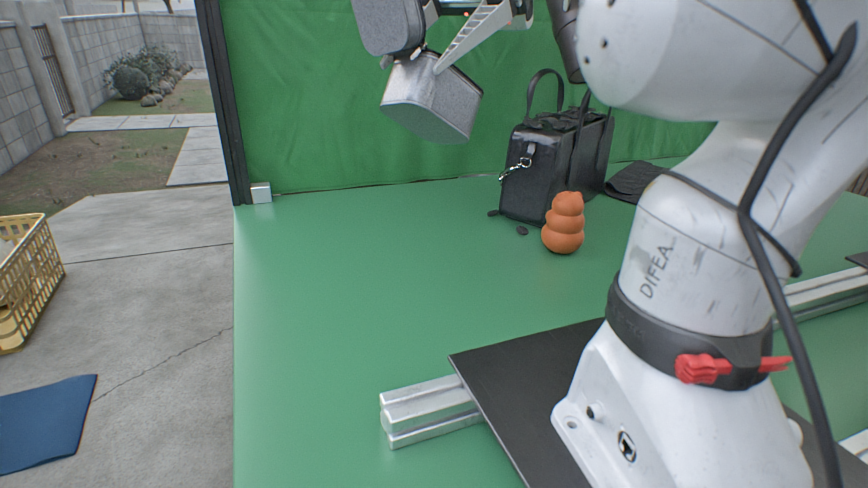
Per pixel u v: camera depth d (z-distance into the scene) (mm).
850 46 223
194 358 1632
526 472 373
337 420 470
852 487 372
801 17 217
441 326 619
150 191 3917
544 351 509
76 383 1477
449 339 594
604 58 248
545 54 1133
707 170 316
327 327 607
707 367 302
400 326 615
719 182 303
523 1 525
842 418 499
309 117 987
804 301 638
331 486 404
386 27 486
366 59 978
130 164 4625
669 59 227
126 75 7441
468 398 450
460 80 530
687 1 213
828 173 271
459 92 532
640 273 339
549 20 1097
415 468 424
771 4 212
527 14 623
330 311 639
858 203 1133
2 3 4758
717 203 294
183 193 3797
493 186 1139
